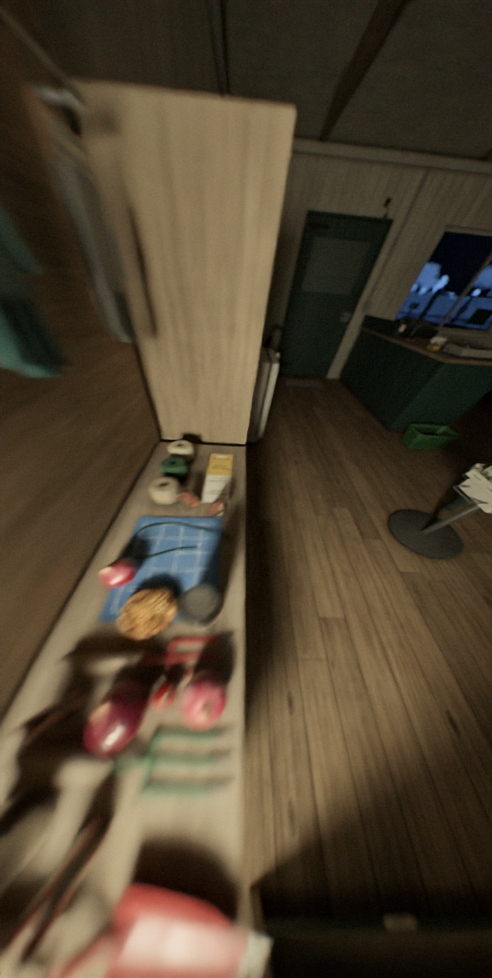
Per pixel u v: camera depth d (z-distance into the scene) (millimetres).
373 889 606
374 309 3250
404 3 1323
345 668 959
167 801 283
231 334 613
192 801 284
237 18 1429
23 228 286
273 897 589
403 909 589
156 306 563
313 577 1253
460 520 1660
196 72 1010
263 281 519
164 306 563
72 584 441
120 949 215
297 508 1638
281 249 2762
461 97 1740
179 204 428
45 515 360
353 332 3501
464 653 1030
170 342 633
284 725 822
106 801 280
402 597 1203
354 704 877
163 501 626
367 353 3211
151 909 228
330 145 2151
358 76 1476
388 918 537
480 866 641
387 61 1572
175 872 249
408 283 3004
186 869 251
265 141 372
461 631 1098
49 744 310
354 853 643
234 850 262
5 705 335
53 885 211
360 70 1435
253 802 695
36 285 310
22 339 228
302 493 1762
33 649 360
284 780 730
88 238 313
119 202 428
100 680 362
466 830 684
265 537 1430
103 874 246
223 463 813
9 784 284
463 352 1972
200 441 958
